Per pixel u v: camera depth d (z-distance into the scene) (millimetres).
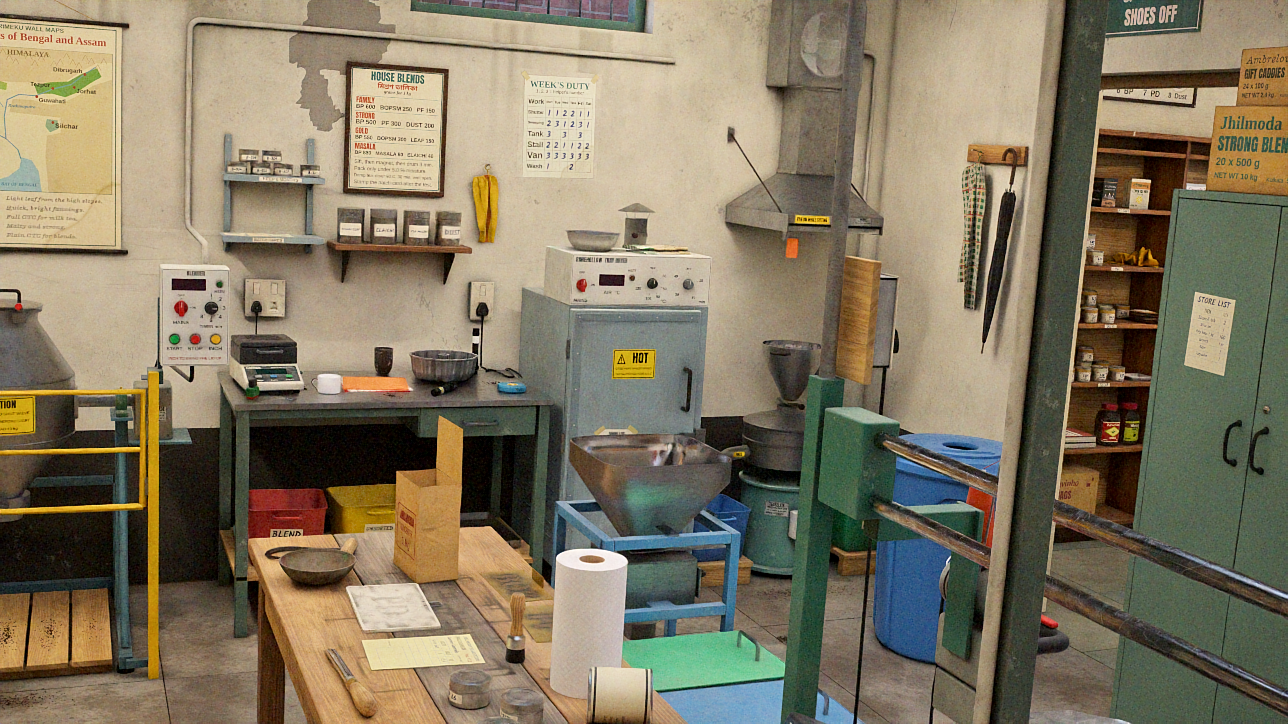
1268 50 3666
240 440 4509
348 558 2887
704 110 5642
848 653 4830
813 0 5534
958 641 2044
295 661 2428
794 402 5639
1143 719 3969
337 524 4865
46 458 4356
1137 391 6617
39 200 4723
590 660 2308
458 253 5344
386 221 5069
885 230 6001
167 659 4393
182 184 4906
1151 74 4640
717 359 5862
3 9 4587
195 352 4116
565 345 4937
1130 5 4584
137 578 5080
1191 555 1347
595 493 3227
